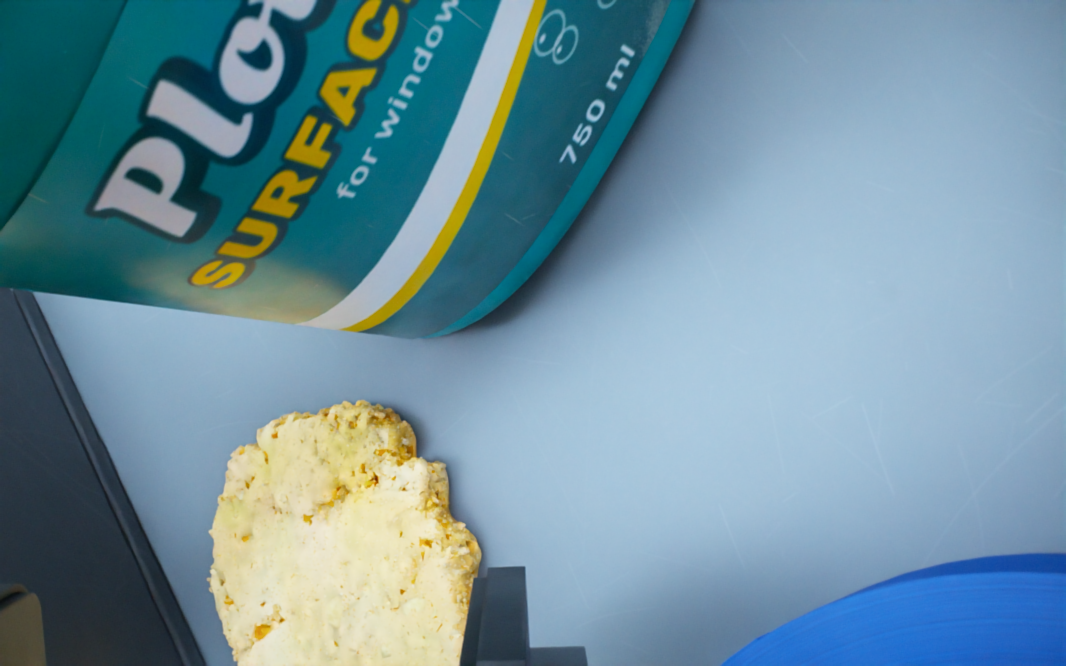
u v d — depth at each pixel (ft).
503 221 0.538
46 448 0.802
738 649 0.538
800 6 0.530
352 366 0.697
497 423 0.629
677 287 0.564
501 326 0.629
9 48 0.319
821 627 0.435
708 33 0.559
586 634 0.589
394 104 0.432
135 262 0.414
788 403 0.527
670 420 0.564
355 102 0.417
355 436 0.649
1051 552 0.458
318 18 0.380
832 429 0.514
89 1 0.323
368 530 0.637
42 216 0.367
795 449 0.525
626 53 0.523
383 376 0.682
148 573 0.789
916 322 0.493
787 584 0.525
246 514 0.710
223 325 0.772
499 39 0.453
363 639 0.638
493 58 0.457
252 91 0.380
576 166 0.549
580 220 0.600
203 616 0.775
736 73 0.549
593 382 0.592
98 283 0.421
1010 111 0.473
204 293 0.459
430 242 0.512
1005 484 0.469
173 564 0.796
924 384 0.490
